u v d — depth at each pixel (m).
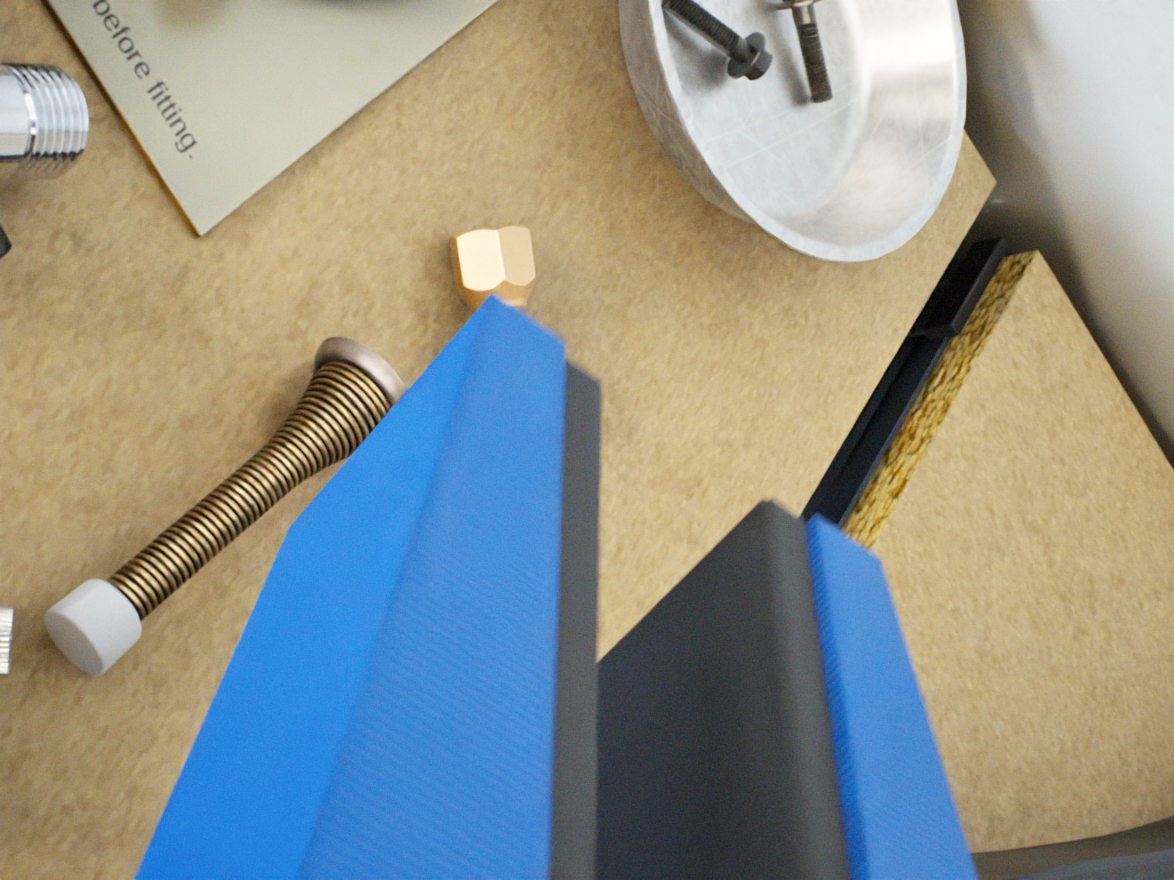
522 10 0.477
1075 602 0.602
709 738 0.065
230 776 0.055
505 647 0.054
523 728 0.052
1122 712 0.613
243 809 0.051
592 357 0.481
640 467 0.488
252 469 0.398
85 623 0.370
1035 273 0.606
